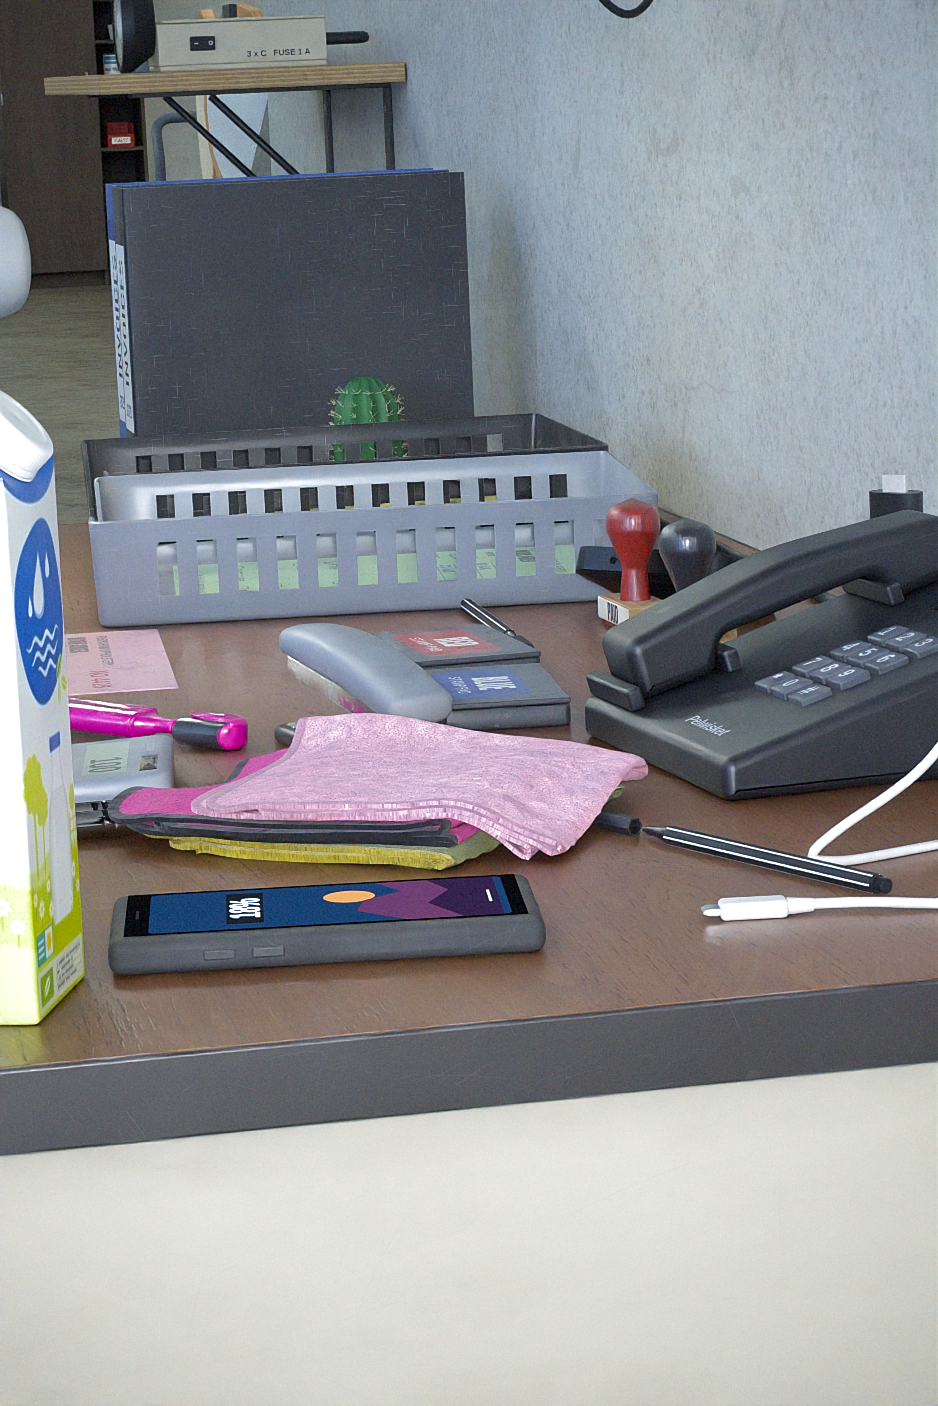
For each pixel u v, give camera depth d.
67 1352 1.263
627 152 2.724
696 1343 1.311
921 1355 1.330
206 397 2.986
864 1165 1.313
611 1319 1.303
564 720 1.808
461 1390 1.295
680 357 2.620
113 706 1.827
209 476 2.432
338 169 3.957
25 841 1.265
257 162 7.554
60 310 17.381
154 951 1.338
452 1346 1.292
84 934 1.410
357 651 1.721
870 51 2.146
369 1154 1.274
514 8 3.057
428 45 3.424
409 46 3.515
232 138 9.912
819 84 2.247
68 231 19.207
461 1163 1.281
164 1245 1.264
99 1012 1.292
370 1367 1.287
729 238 2.471
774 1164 1.306
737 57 2.419
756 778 1.605
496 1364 1.296
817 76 2.250
